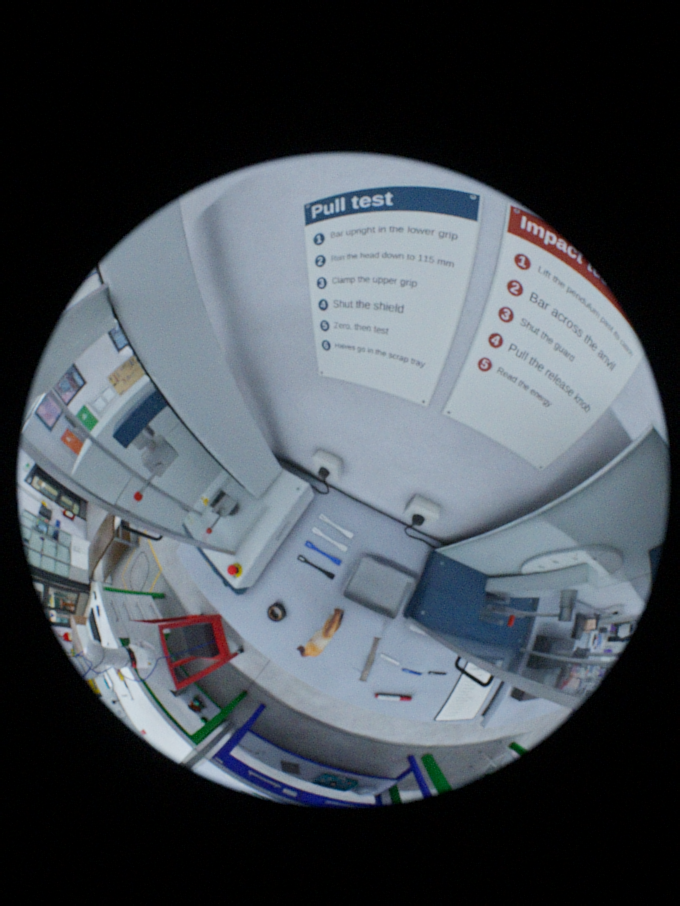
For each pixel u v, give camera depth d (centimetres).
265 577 50.4
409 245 6.3
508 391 13.6
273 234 7.0
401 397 24.2
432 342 15.1
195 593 101.3
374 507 64.9
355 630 41.6
